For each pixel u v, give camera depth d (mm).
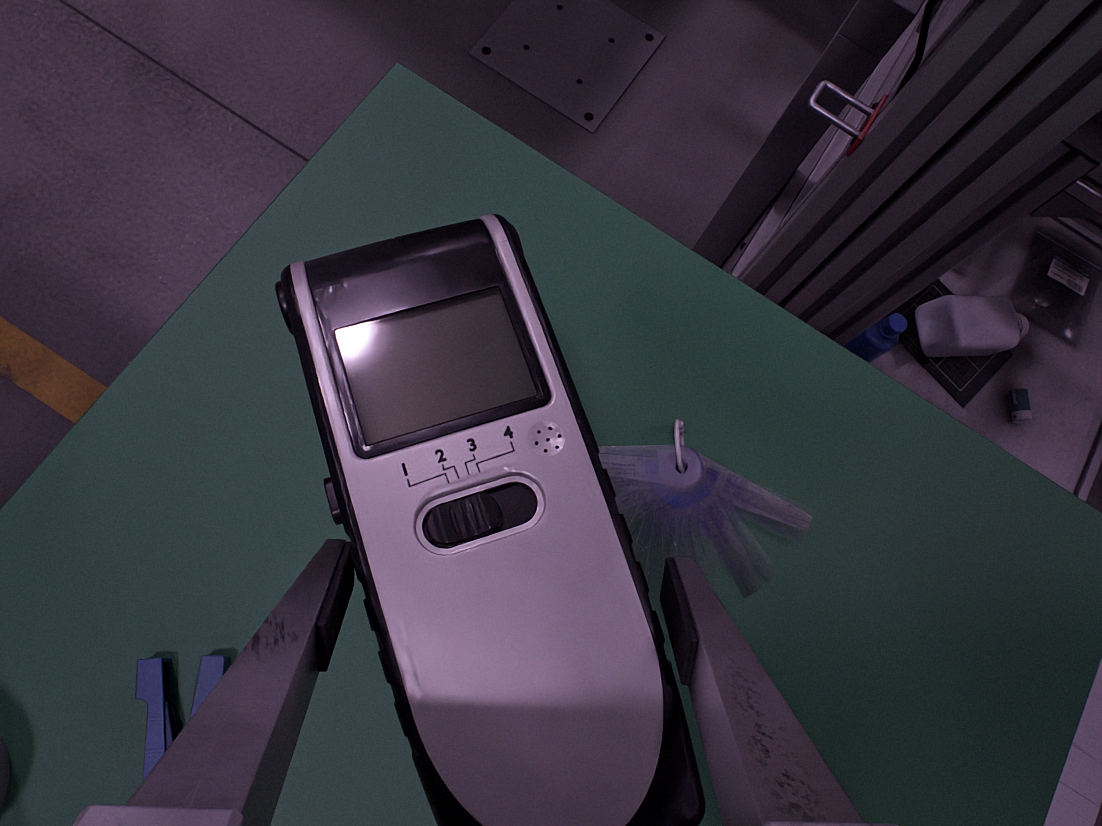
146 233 1307
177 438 456
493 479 193
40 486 438
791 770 141
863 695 477
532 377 204
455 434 196
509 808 170
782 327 536
